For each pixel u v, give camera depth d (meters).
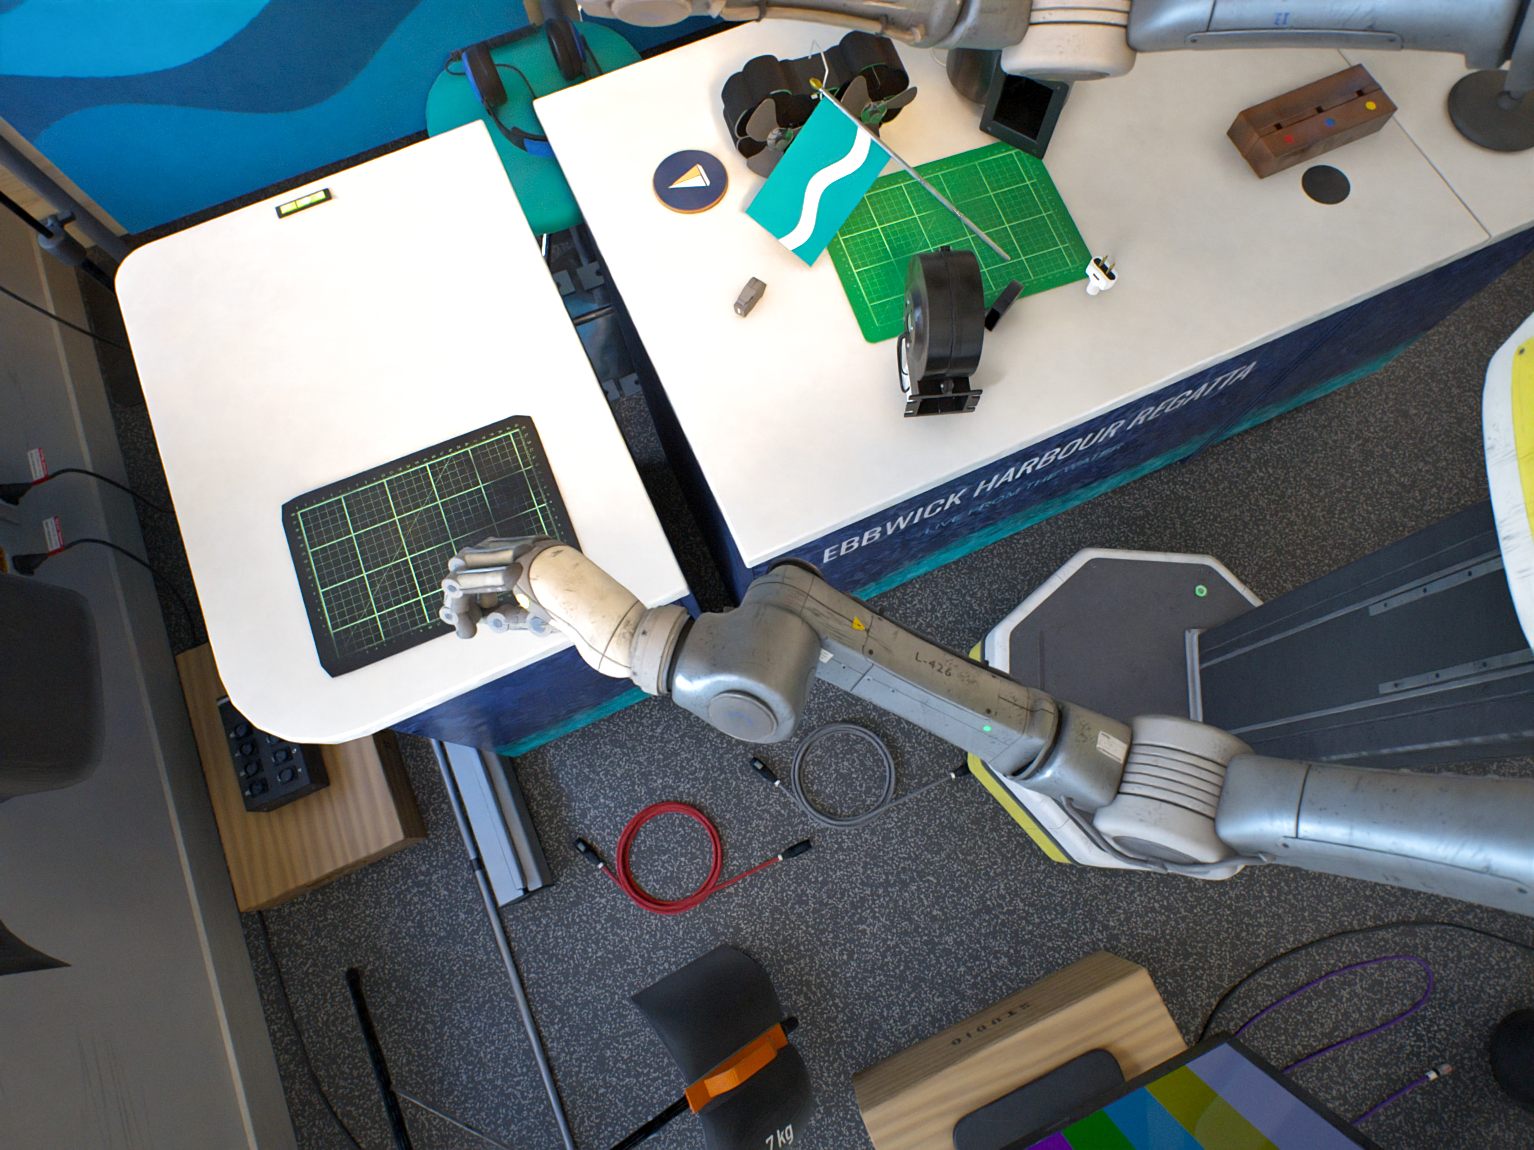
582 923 1.523
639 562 0.913
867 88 0.962
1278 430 1.775
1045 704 0.632
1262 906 1.517
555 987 1.495
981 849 1.550
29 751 0.928
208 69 1.463
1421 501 1.728
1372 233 1.017
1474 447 1.759
